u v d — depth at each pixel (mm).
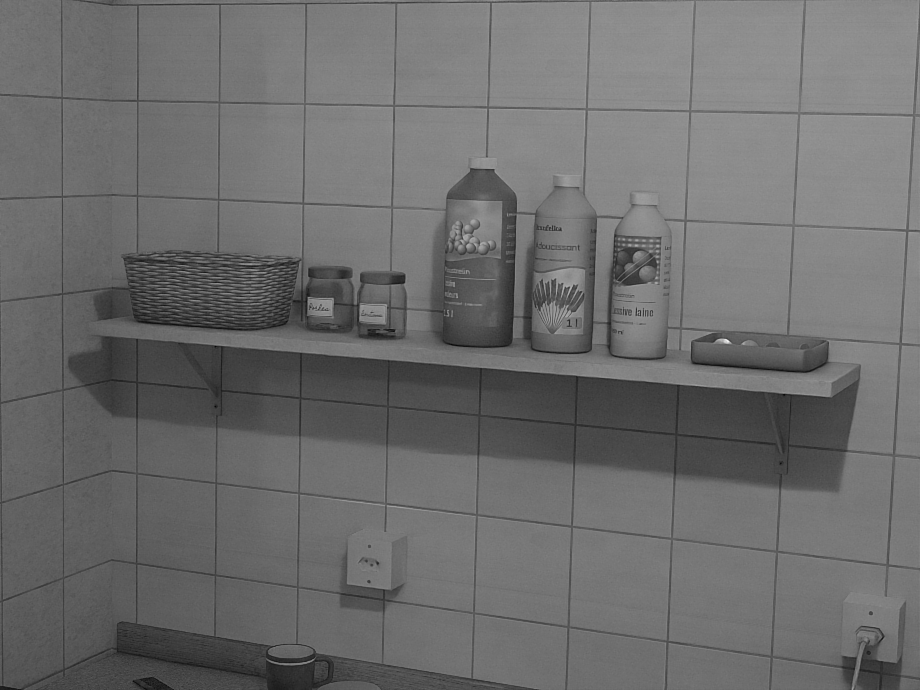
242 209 2589
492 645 2495
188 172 2621
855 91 2201
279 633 2642
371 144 2489
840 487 2263
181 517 2693
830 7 2203
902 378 2216
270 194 2566
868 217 2211
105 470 2721
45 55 2502
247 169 2578
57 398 2590
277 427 2604
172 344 2665
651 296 2208
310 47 2513
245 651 2653
